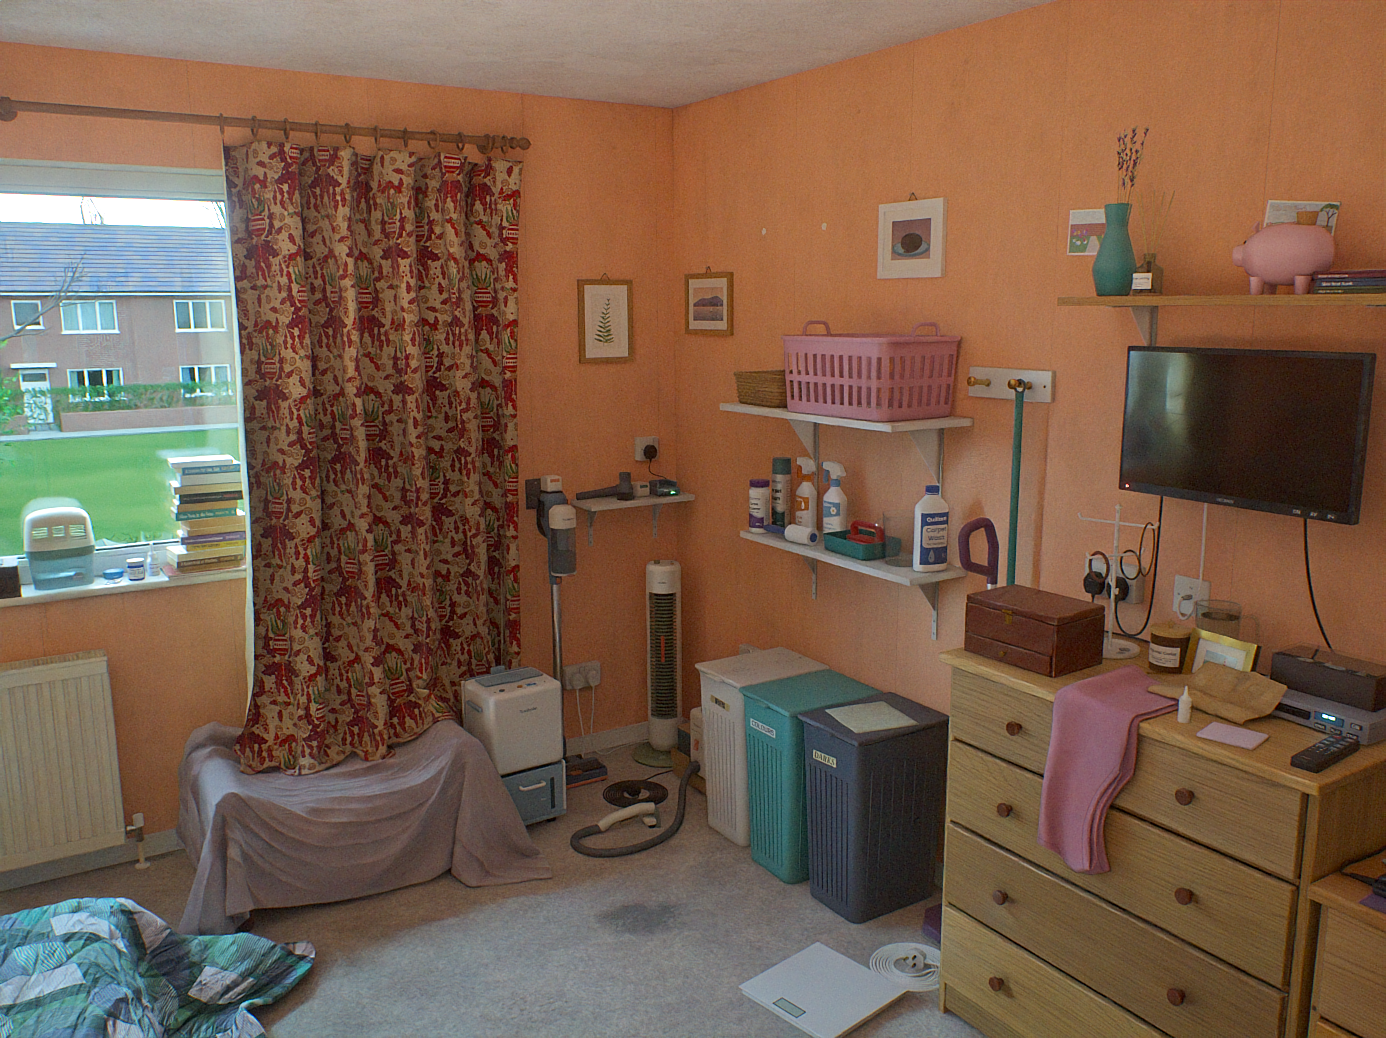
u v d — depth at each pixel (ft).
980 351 10.024
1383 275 6.599
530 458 13.507
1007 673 8.085
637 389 14.138
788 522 12.219
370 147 11.977
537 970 9.771
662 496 14.051
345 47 10.458
